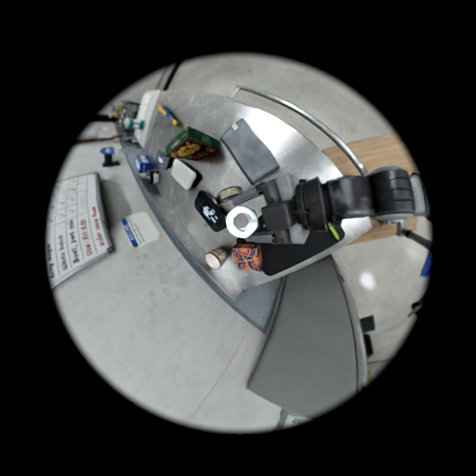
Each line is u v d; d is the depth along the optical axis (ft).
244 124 0.573
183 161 1.126
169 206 1.740
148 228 1.308
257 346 1.262
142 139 1.559
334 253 3.043
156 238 1.330
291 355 0.877
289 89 1.089
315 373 0.473
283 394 0.420
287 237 0.364
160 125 0.954
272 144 0.634
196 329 1.013
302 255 0.945
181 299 1.136
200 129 0.795
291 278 2.561
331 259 1.854
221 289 1.561
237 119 0.610
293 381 0.523
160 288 1.044
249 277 1.493
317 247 0.833
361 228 0.552
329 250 0.789
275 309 1.971
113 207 0.995
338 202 0.183
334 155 0.720
